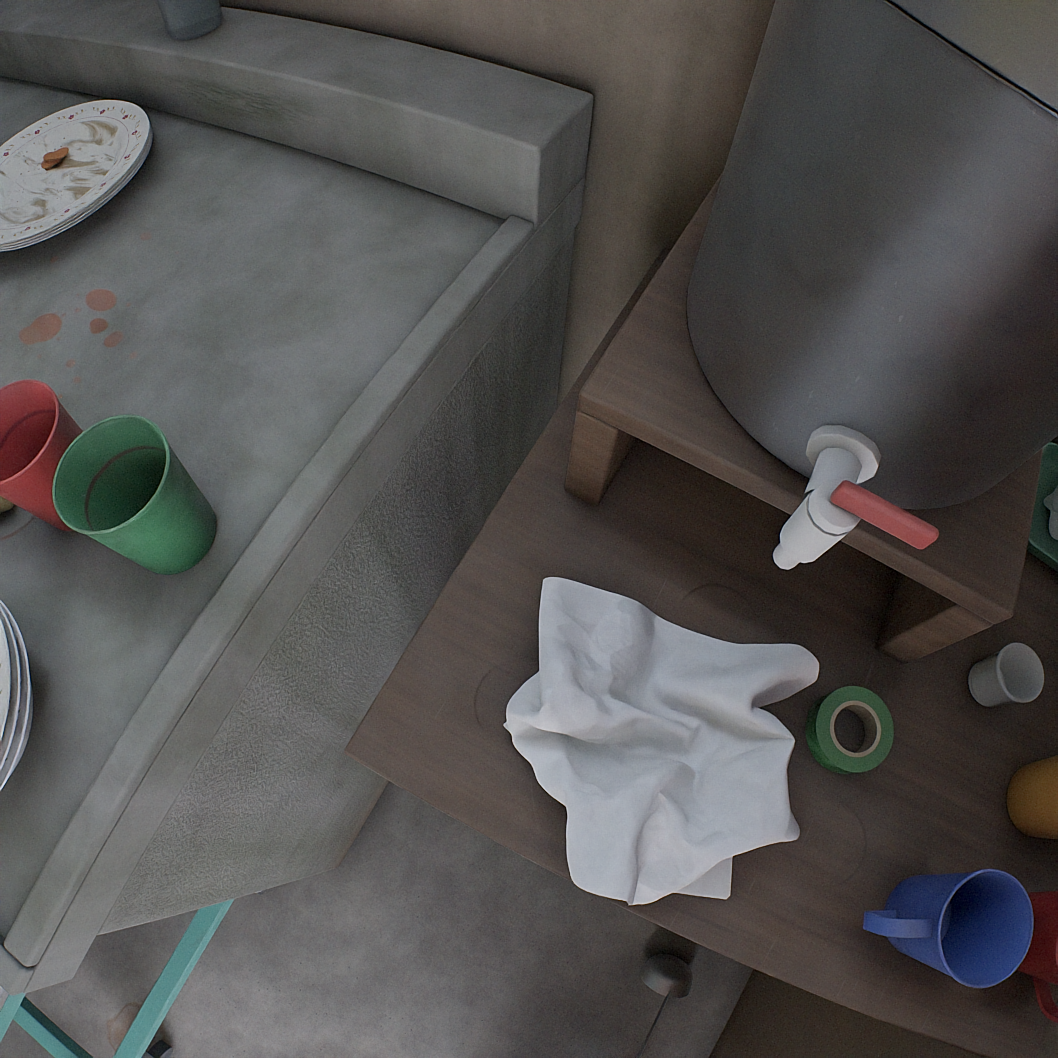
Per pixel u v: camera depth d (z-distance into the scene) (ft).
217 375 1.626
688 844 1.265
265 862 2.261
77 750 1.263
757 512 1.740
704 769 1.429
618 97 1.740
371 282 1.758
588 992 3.351
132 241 1.803
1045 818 1.318
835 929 1.361
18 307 1.700
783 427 1.188
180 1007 3.146
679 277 1.454
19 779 1.225
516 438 2.778
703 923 1.362
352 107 1.710
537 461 1.760
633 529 1.703
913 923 1.147
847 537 1.276
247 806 1.870
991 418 0.930
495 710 1.519
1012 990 1.298
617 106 1.769
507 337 2.082
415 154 1.780
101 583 1.405
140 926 3.299
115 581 1.409
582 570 1.655
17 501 1.245
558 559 1.663
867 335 0.910
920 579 1.261
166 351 1.649
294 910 3.424
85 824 1.167
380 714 1.500
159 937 3.288
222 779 1.626
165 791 1.361
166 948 3.268
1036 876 1.406
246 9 1.947
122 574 1.416
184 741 1.358
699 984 3.386
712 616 1.628
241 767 1.710
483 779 1.460
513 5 1.604
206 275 1.753
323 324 1.697
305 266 1.773
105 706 1.304
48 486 1.252
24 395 1.272
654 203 2.023
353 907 3.457
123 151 1.831
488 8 1.642
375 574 2.019
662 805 1.325
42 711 1.286
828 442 1.101
